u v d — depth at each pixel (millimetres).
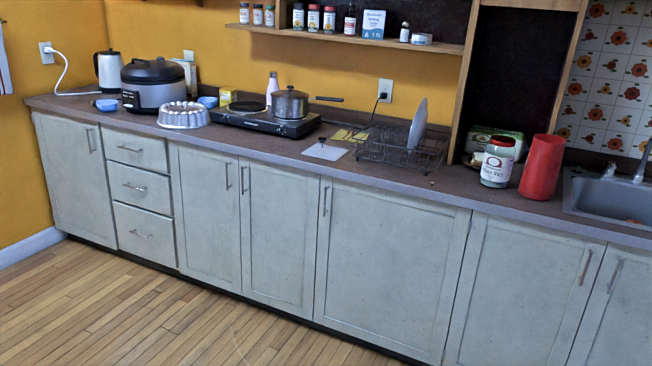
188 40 2702
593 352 1702
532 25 1913
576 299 1654
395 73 2253
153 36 2800
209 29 2615
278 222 2119
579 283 1594
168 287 2584
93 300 2455
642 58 1812
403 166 1858
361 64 2310
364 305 2076
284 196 2052
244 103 2379
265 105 2366
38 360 2076
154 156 2302
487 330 1856
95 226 2718
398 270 1935
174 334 2260
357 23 2240
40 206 2786
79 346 2161
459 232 1753
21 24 2461
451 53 1931
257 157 2003
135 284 2593
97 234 2737
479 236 1725
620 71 1856
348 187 1890
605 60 1864
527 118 2045
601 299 1617
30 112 2606
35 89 2603
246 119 2206
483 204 1650
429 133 2268
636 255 1519
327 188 1908
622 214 1879
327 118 2476
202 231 2352
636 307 1582
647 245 1472
